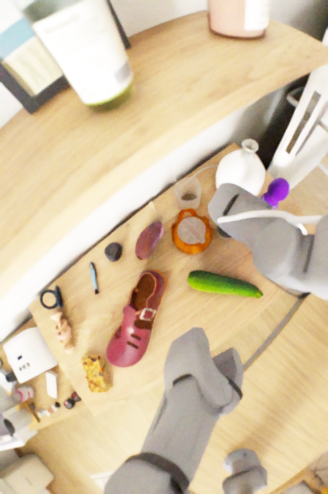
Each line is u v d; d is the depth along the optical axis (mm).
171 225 587
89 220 532
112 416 1302
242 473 333
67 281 627
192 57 157
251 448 392
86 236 586
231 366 266
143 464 134
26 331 658
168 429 172
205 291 506
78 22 74
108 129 155
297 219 183
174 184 652
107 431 1281
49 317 620
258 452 383
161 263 573
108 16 82
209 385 211
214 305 521
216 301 522
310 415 373
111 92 136
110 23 87
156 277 485
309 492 477
